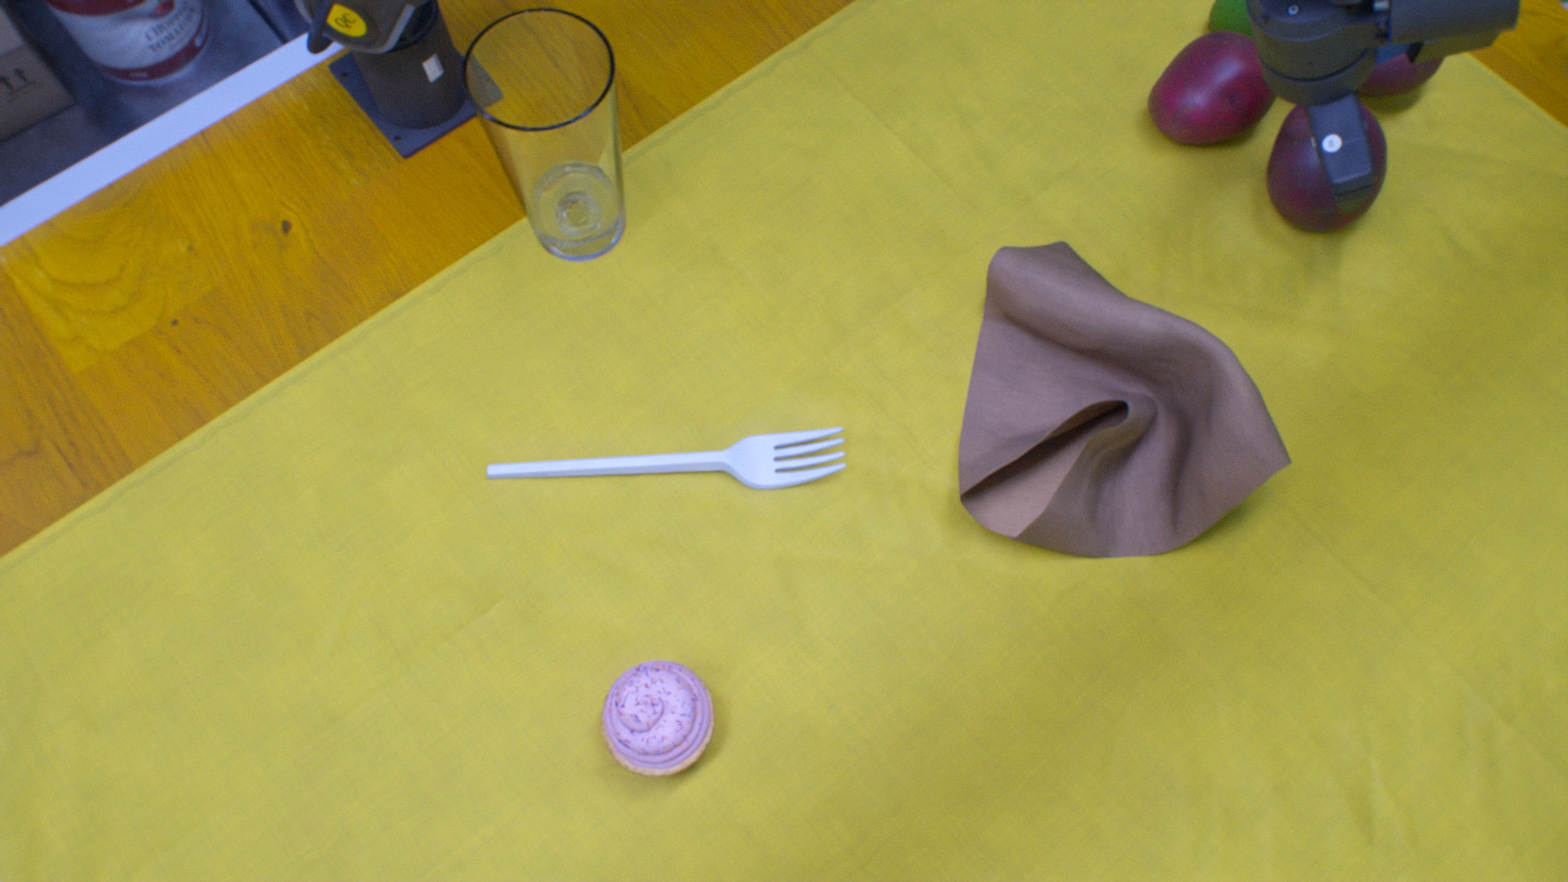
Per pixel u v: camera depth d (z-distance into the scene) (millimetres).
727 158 817
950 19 868
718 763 656
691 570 701
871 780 655
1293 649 687
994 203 806
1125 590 700
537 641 682
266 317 764
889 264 785
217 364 750
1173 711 672
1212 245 795
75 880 628
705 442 733
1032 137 828
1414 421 746
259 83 841
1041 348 759
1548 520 721
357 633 683
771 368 754
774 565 703
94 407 737
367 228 791
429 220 794
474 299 770
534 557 702
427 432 733
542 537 707
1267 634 690
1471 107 843
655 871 634
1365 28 564
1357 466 733
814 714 668
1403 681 681
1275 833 647
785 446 733
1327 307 777
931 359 758
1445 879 639
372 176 808
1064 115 836
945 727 667
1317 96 627
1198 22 871
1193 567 706
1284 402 750
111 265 777
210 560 698
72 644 678
